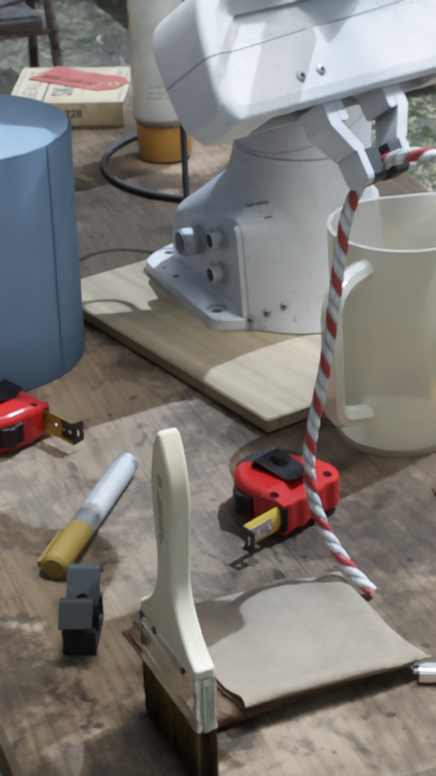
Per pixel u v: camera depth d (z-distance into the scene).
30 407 1.228
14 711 0.962
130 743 0.934
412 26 0.938
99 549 1.111
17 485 1.188
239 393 1.276
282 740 0.933
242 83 0.859
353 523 1.132
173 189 1.704
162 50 0.877
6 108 1.331
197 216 1.417
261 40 0.875
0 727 0.951
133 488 1.180
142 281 1.469
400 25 0.933
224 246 1.379
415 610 1.040
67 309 1.324
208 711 0.876
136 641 1.013
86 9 5.682
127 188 1.700
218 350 1.343
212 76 0.848
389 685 0.975
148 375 1.335
